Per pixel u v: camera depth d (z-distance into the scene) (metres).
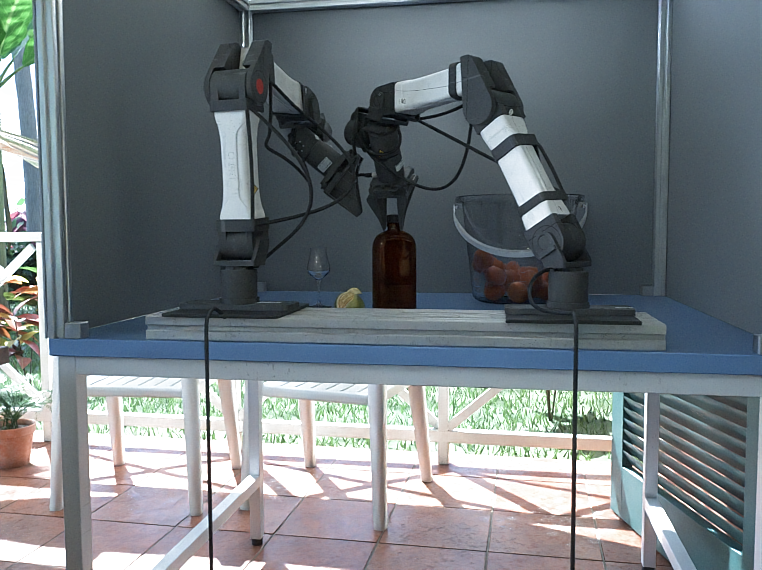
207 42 1.929
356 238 2.172
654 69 1.995
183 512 2.522
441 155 2.111
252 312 1.236
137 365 1.257
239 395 3.197
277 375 1.214
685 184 1.788
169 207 1.722
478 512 2.509
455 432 2.999
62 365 1.281
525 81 2.056
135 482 2.825
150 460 3.093
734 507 1.833
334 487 2.759
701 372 1.089
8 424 3.013
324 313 1.270
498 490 2.720
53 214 1.259
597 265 2.059
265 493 2.699
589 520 2.437
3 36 7.740
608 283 2.057
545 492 2.697
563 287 1.178
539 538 2.298
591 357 1.115
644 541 2.050
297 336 1.206
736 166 1.388
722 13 1.489
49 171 1.252
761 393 1.086
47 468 2.995
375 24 2.116
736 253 1.383
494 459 3.086
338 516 2.481
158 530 2.372
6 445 2.969
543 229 1.195
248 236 1.278
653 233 2.020
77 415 1.285
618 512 2.453
